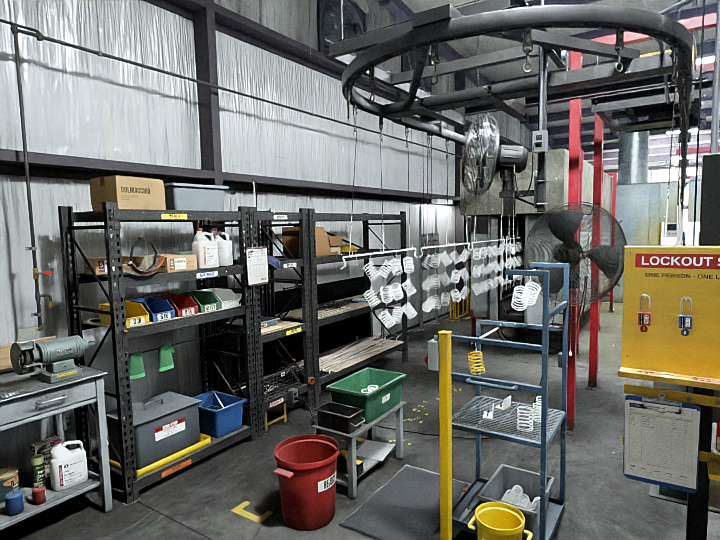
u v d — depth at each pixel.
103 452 3.004
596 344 5.079
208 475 3.480
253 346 4.001
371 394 3.210
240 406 3.956
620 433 4.023
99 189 3.180
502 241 6.702
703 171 1.602
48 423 3.535
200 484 3.359
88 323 3.350
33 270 3.159
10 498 2.675
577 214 3.562
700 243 1.624
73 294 3.648
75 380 2.838
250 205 5.111
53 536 2.817
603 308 9.843
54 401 2.762
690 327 1.614
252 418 4.020
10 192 3.295
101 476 3.021
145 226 4.123
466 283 10.312
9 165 3.269
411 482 3.315
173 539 2.766
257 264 3.967
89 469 3.514
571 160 3.882
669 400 1.769
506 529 2.423
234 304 3.880
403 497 3.134
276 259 4.260
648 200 9.968
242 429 3.957
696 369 1.645
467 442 3.918
